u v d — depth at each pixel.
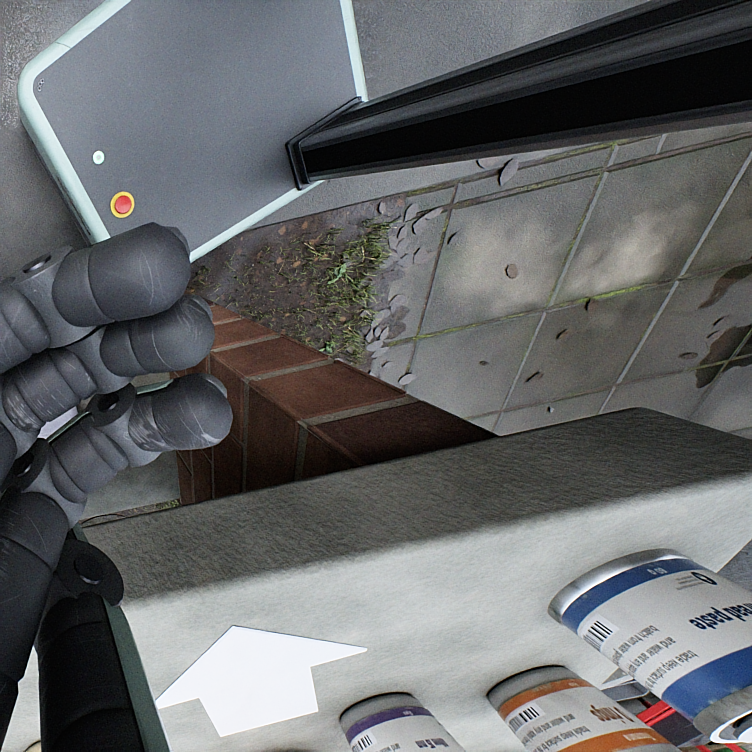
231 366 0.355
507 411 1.193
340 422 0.249
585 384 1.162
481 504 0.144
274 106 0.526
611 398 1.199
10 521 0.057
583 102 0.269
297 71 0.509
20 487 0.063
